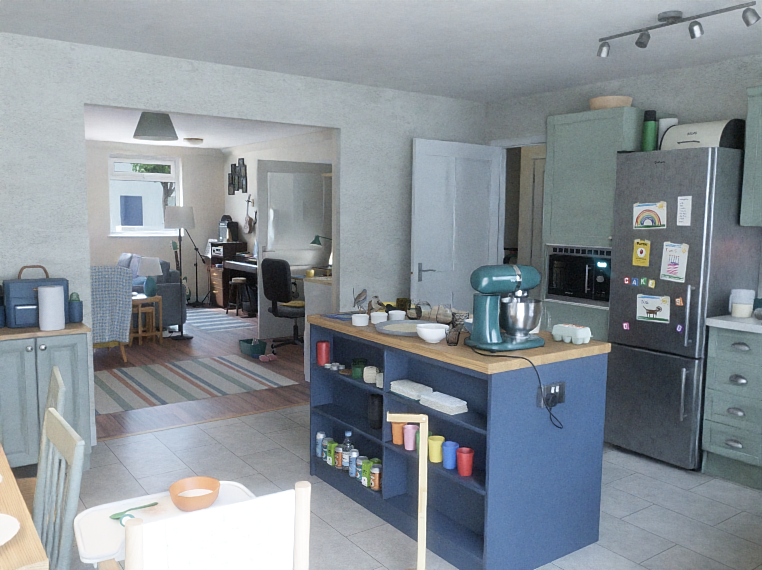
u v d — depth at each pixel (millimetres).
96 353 6820
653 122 4066
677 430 3815
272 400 5198
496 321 2750
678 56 4057
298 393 5407
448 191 5408
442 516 2982
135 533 1198
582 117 4325
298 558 1399
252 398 5247
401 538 3018
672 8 3122
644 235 3919
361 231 5198
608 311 4243
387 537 3026
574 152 4401
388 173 5296
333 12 3245
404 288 5500
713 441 3736
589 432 2899
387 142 5262
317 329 3575
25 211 3832
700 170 3623
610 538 3042
